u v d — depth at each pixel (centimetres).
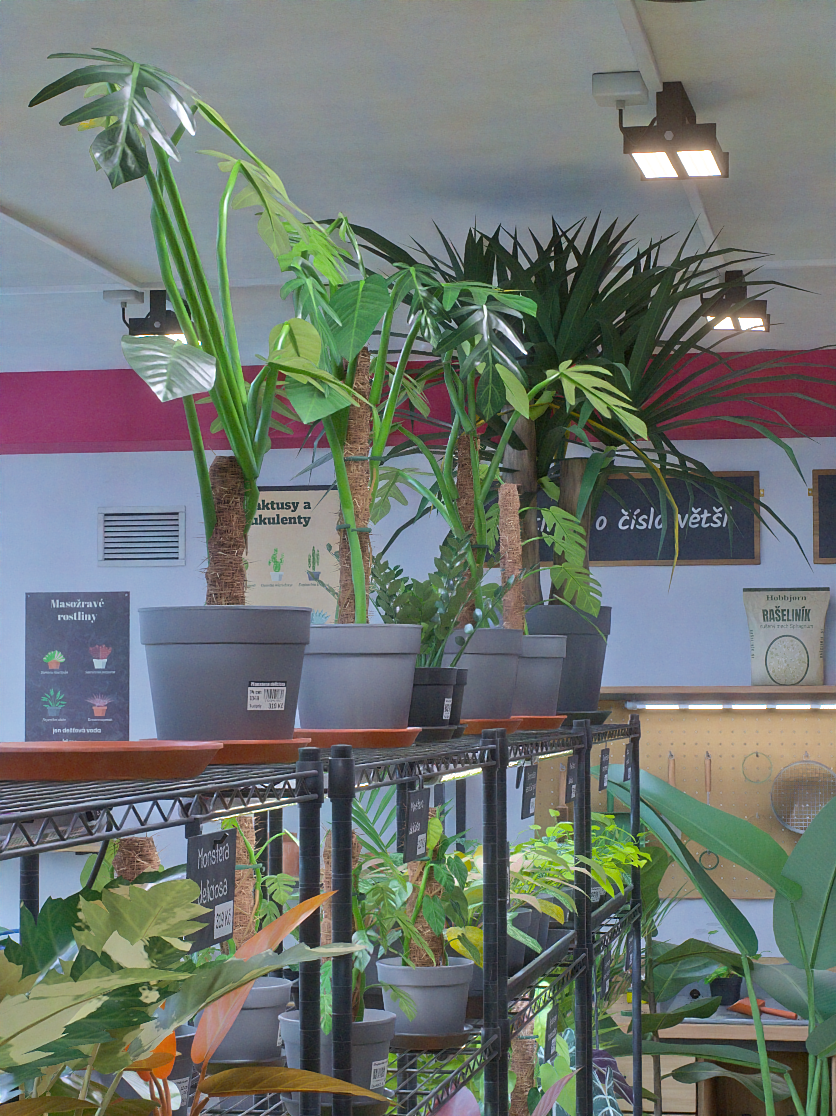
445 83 419.0
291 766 232.8
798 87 422.5
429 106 435.4
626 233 557.1
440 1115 416.2
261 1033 285.1
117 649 819.0
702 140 417.0
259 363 775.9
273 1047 286.6
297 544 808.4
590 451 794.2
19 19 378.3
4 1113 166.4
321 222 470.6
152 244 568.9
